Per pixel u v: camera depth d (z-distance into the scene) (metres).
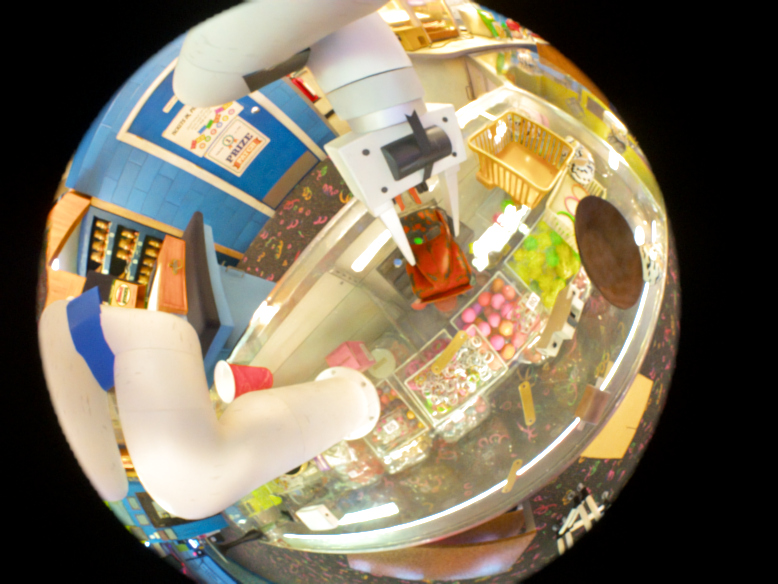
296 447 0.156
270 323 0.450
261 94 0.972
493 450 0.860
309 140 1.641
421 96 0.091
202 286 0.505
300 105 1.273
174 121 0.665
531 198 0.226
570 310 0.148
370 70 0.070
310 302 0.540
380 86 0.081
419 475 1.024
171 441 0.069
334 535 1.130
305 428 0.175
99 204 0.519
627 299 0.104
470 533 0.587
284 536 0.335
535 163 0.219
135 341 0.080
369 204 0.164
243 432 0.126
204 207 1.507
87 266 0.741
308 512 0.280
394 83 0.079
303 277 0.413
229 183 1.516
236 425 0.132
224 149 1.220
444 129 0.126
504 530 0.471
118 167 0.504
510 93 0.238
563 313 0.159
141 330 0.086
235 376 0.313
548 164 0.201
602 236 0.152
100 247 0.762
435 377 0.389
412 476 1.042
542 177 0.214
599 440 0.413
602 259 0.154
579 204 0.150
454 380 0.364
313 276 0.427
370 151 0.129
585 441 0.121
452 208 0.216
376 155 0.133
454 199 0.207
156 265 0.586
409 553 0.514
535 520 0.432
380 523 0.884
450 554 0.411
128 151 0.495
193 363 0.121
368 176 0.144
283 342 0.601
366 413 0.287
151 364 0.084
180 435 0.077
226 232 1.884
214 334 0.478
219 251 1.982
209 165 1.240
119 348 0.070
